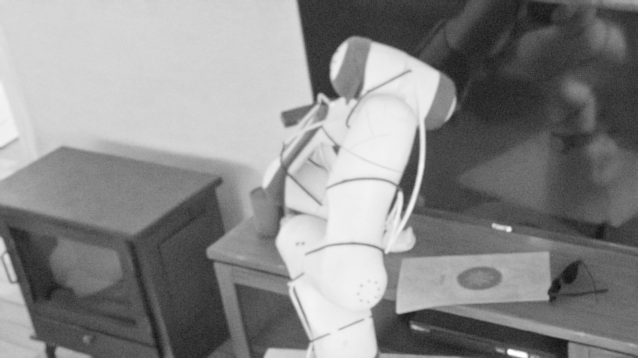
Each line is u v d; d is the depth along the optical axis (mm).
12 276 3709
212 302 3019
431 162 2432
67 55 3078
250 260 2530
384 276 1909
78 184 2906
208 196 2915
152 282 2793
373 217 1908
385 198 1916
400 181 2498
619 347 2203
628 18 2058
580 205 2324
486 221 2452
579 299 2327
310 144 2157
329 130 2123
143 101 3047
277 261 2515
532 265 2444
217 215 2963
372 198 1897
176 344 2921
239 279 2574
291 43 2724
